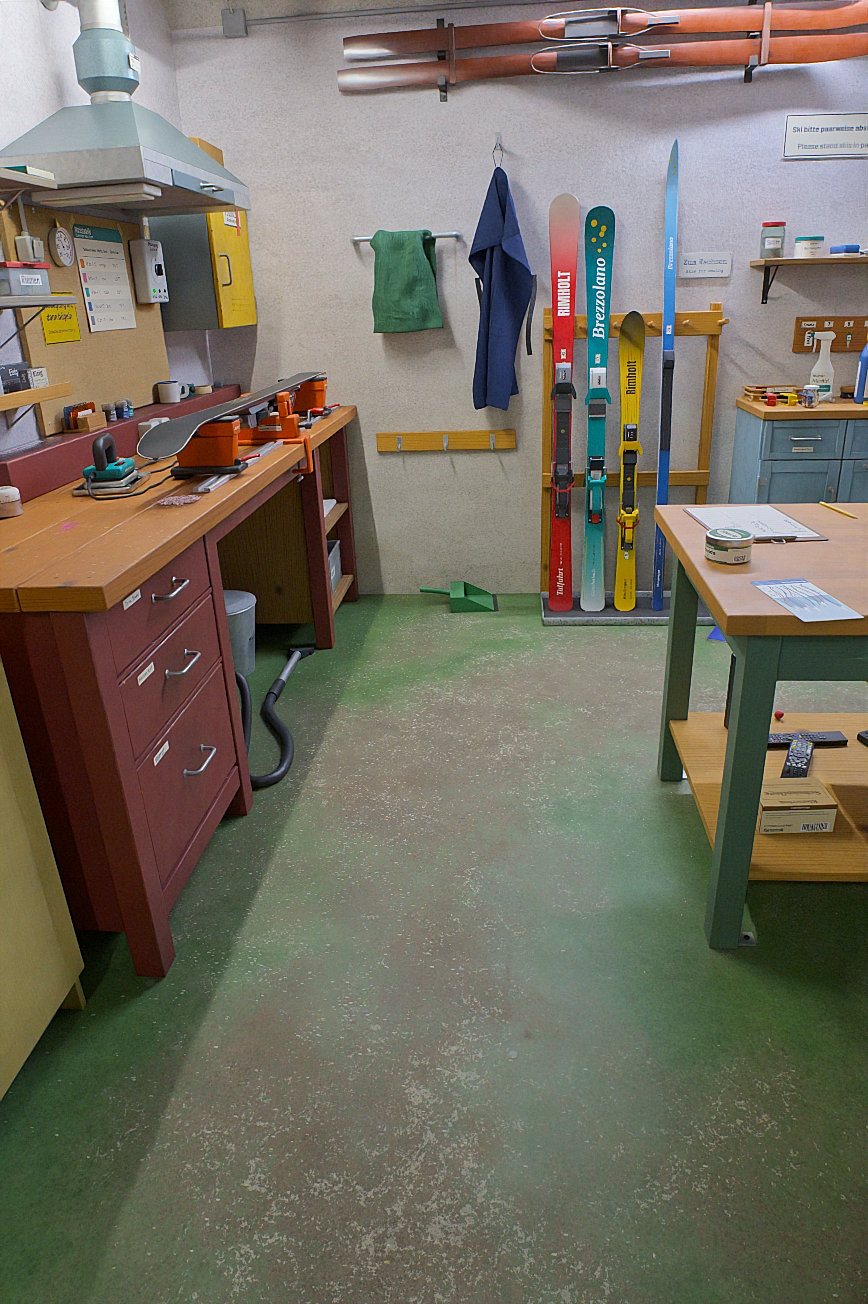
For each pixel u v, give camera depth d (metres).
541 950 1.745
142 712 1.620
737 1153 1.306
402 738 2.614
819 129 3.001
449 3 2.939
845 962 1.671
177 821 1.788
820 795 1.768
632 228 3.195
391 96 3.091
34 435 2.231
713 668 3.000
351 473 3.681
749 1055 1.478
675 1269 1.149
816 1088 1.407
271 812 2.261
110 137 2.021
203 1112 1.415
